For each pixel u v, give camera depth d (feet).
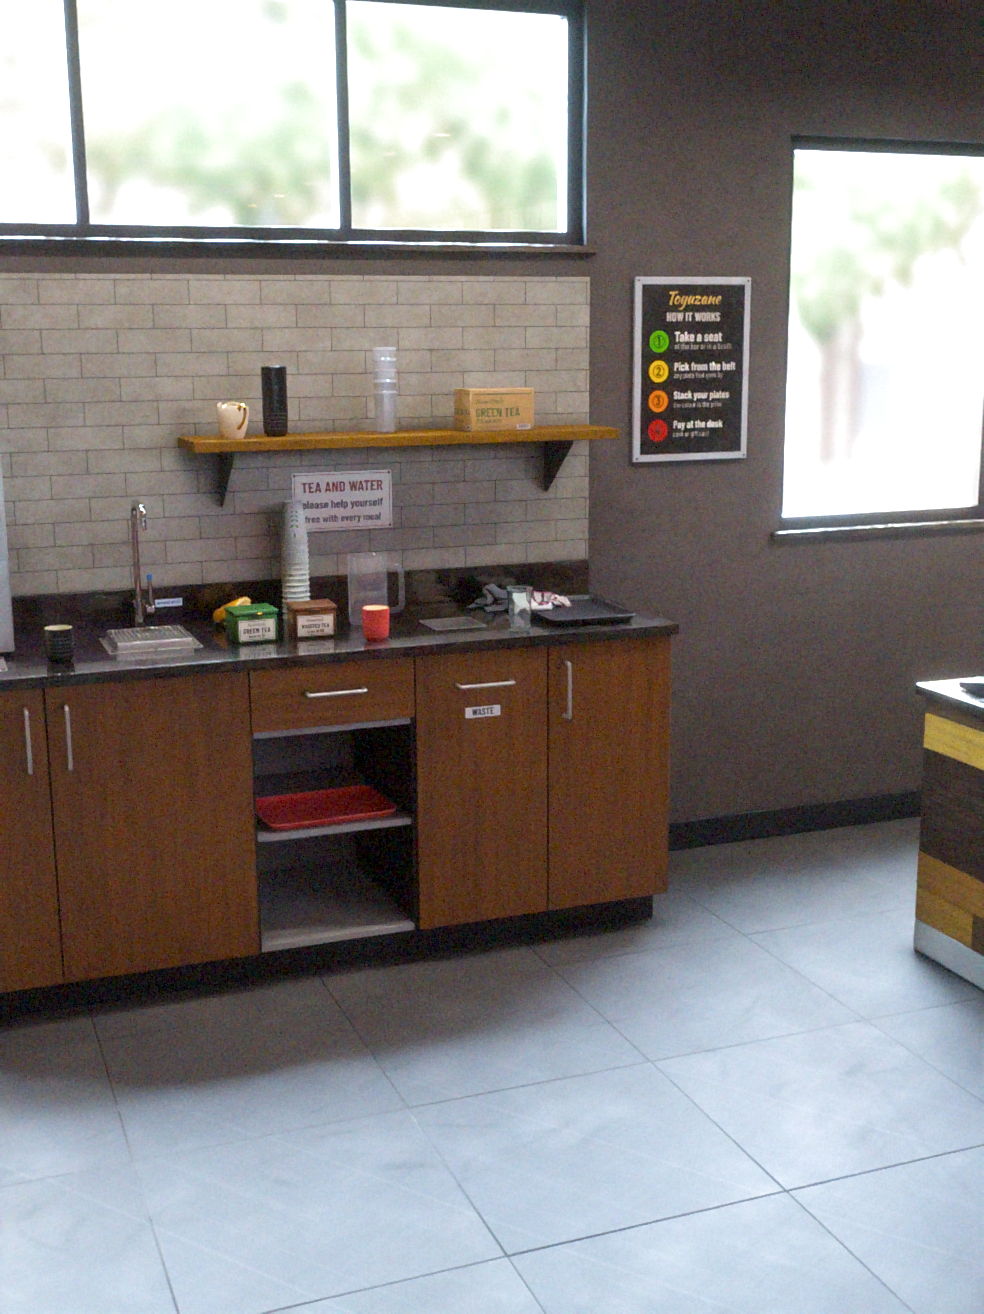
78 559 13.902
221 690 12.611
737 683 16.692
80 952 12.605
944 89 16.209
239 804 12.853
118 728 12.364
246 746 12.779
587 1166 10.413
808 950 14.039
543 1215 9.837
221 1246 9.530
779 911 14.992
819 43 15.589
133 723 12.401
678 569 16.162
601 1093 11.414
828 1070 11.743
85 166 13.455
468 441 14.174
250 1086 11.567
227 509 14.303
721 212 15.557
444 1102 11.300
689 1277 9.180
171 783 12.609
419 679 13.221
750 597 16.544
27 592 13.797
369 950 13.824
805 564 16.714
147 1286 9.136
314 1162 10.491
